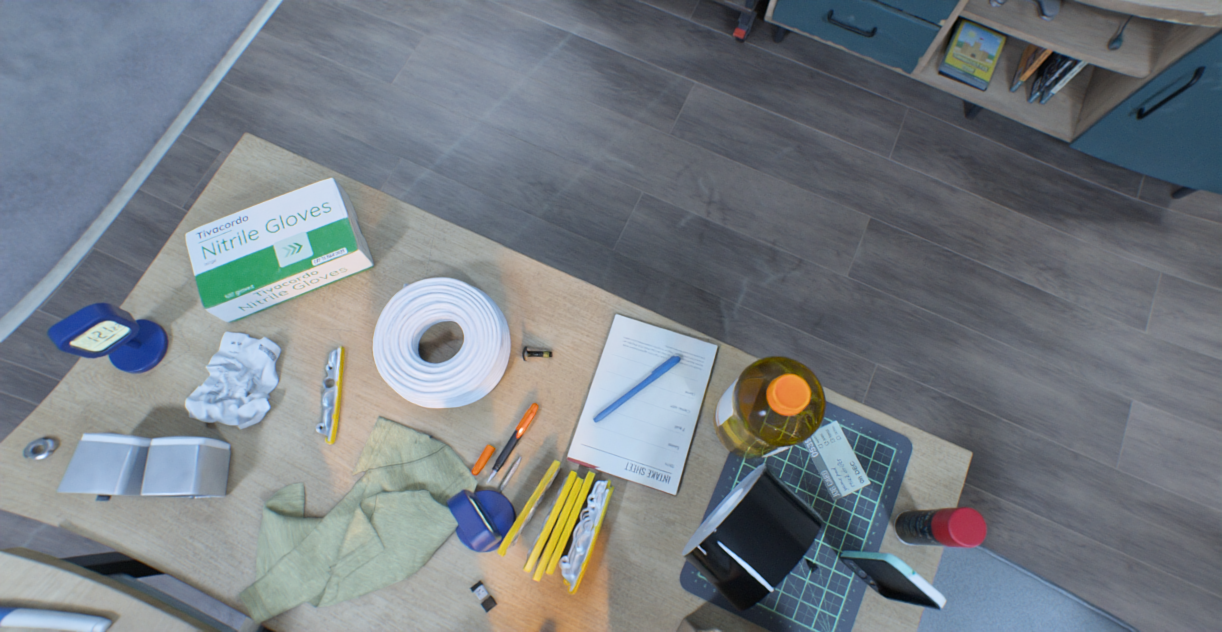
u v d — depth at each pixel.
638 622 0.814
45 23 1.924
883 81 1.936
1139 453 1.630
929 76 1.793
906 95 1.924
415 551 0.813
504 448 0.862
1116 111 1.602
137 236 1.744
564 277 0.946
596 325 0.925
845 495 0.861
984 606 1.086
